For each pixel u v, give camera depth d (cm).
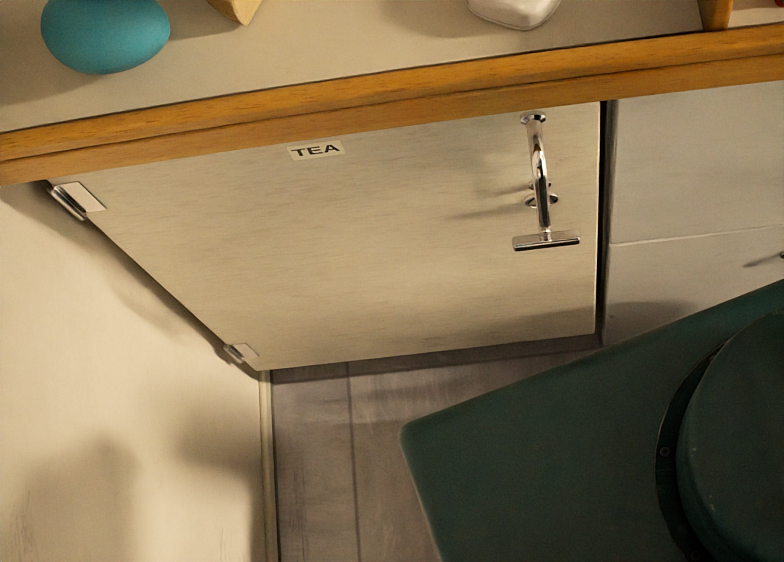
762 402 47.8
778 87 72.5
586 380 57.0
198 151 69.5
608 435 56.0
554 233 86.2
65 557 77.7
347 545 132.2
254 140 68.7
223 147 69.2
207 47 68.7
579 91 65.4
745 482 47.0
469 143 78.0
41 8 71.9
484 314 115.5
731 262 105.4
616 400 56.4
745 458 47.3
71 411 82.1
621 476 55.3
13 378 73.4
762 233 98.5
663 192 88.4
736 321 56.6
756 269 107.9
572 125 76.3
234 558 118.0
